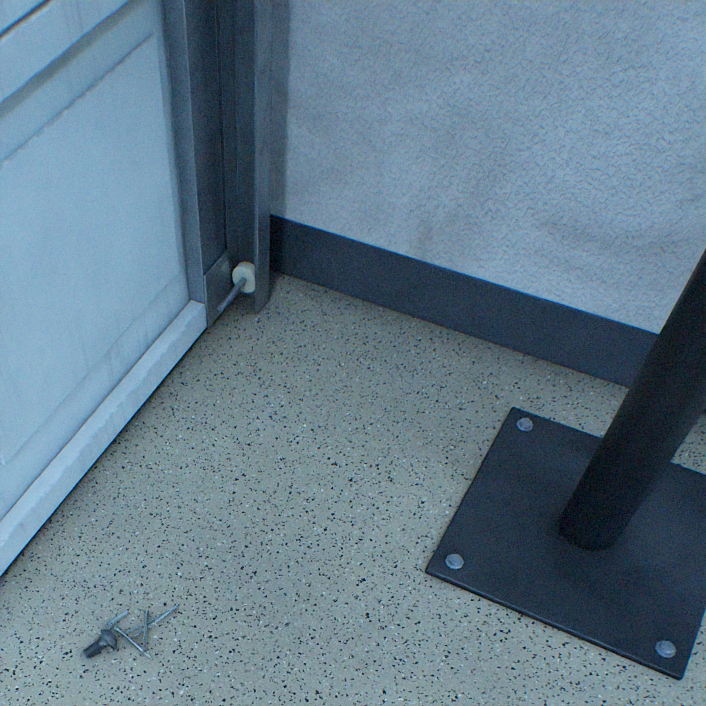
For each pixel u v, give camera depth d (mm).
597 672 983
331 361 1267
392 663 1000
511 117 1007
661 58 884
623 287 1102
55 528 1124
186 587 1067
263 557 1086
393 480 1144
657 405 844
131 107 941
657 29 866
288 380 1250
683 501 1094
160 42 949
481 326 1259
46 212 889
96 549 1103
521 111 996
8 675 1012
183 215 1139
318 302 1337
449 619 1028
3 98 736
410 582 1058
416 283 1258
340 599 1049
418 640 1014
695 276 746
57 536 1117
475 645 1008
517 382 1229
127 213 1022
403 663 999
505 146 1037
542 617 1013
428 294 1262
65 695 995
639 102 926
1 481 1038
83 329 1044
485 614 1029
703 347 770
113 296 1072
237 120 1110
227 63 1033
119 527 1120
